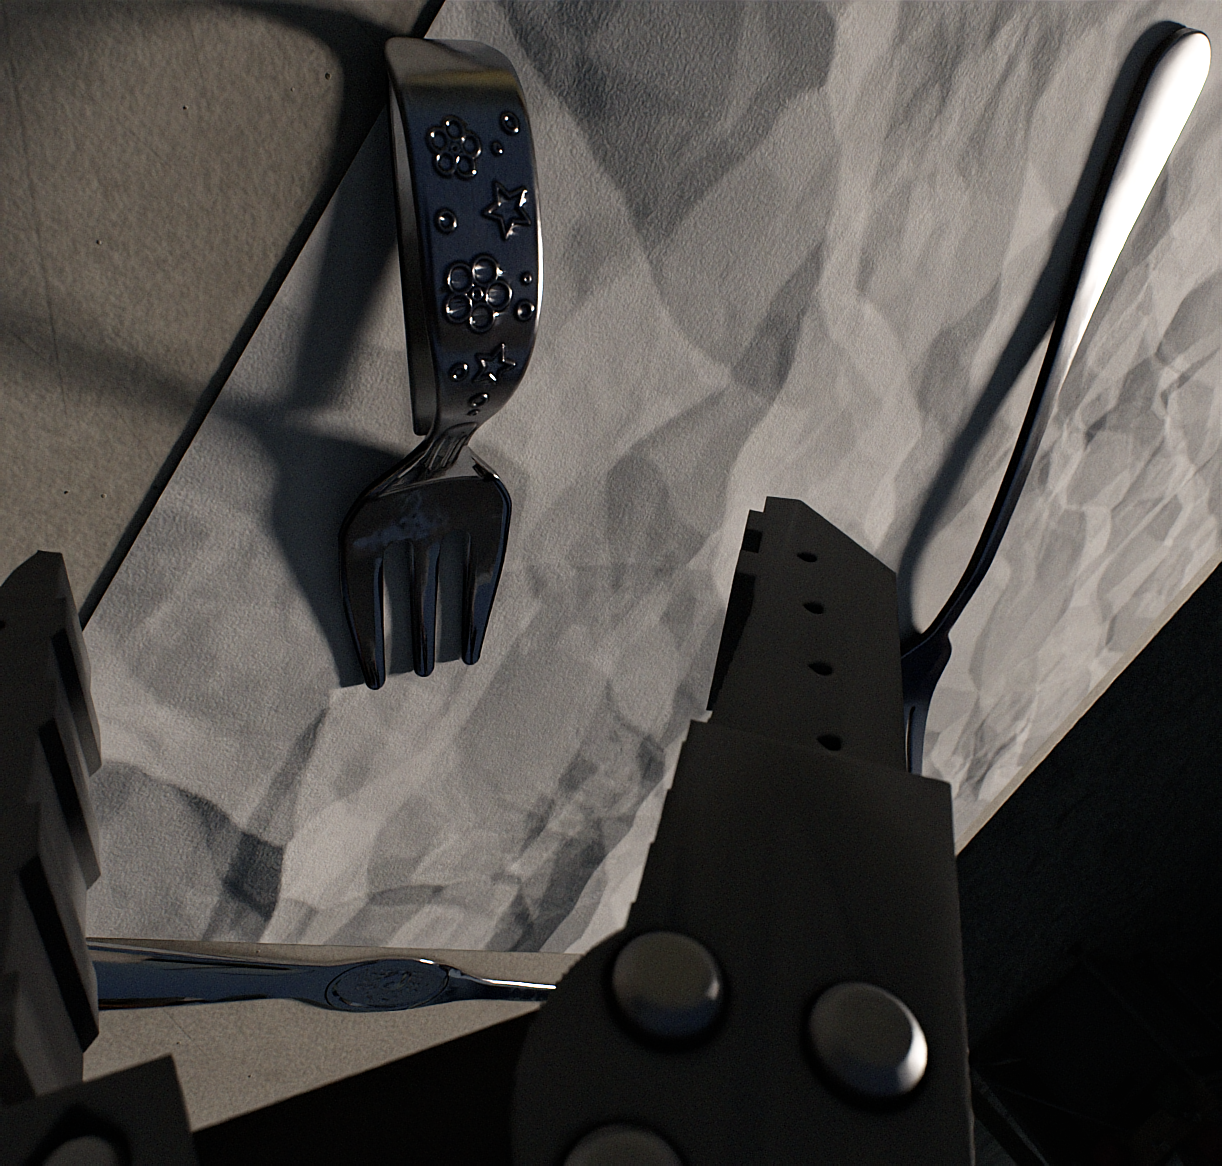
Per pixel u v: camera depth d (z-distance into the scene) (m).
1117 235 0.202
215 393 0.134
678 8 0.135
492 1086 0.052
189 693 0.159
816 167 0.161
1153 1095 3.044
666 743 0.231
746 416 0.185
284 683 0.167
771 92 0.149
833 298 0.179
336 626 0.165
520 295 0.121
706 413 0.179
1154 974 4.100
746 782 0.061
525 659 0.192
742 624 0.104
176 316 0.126
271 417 0.139
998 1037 3.626
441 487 0.155
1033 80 0.173
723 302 0.167
